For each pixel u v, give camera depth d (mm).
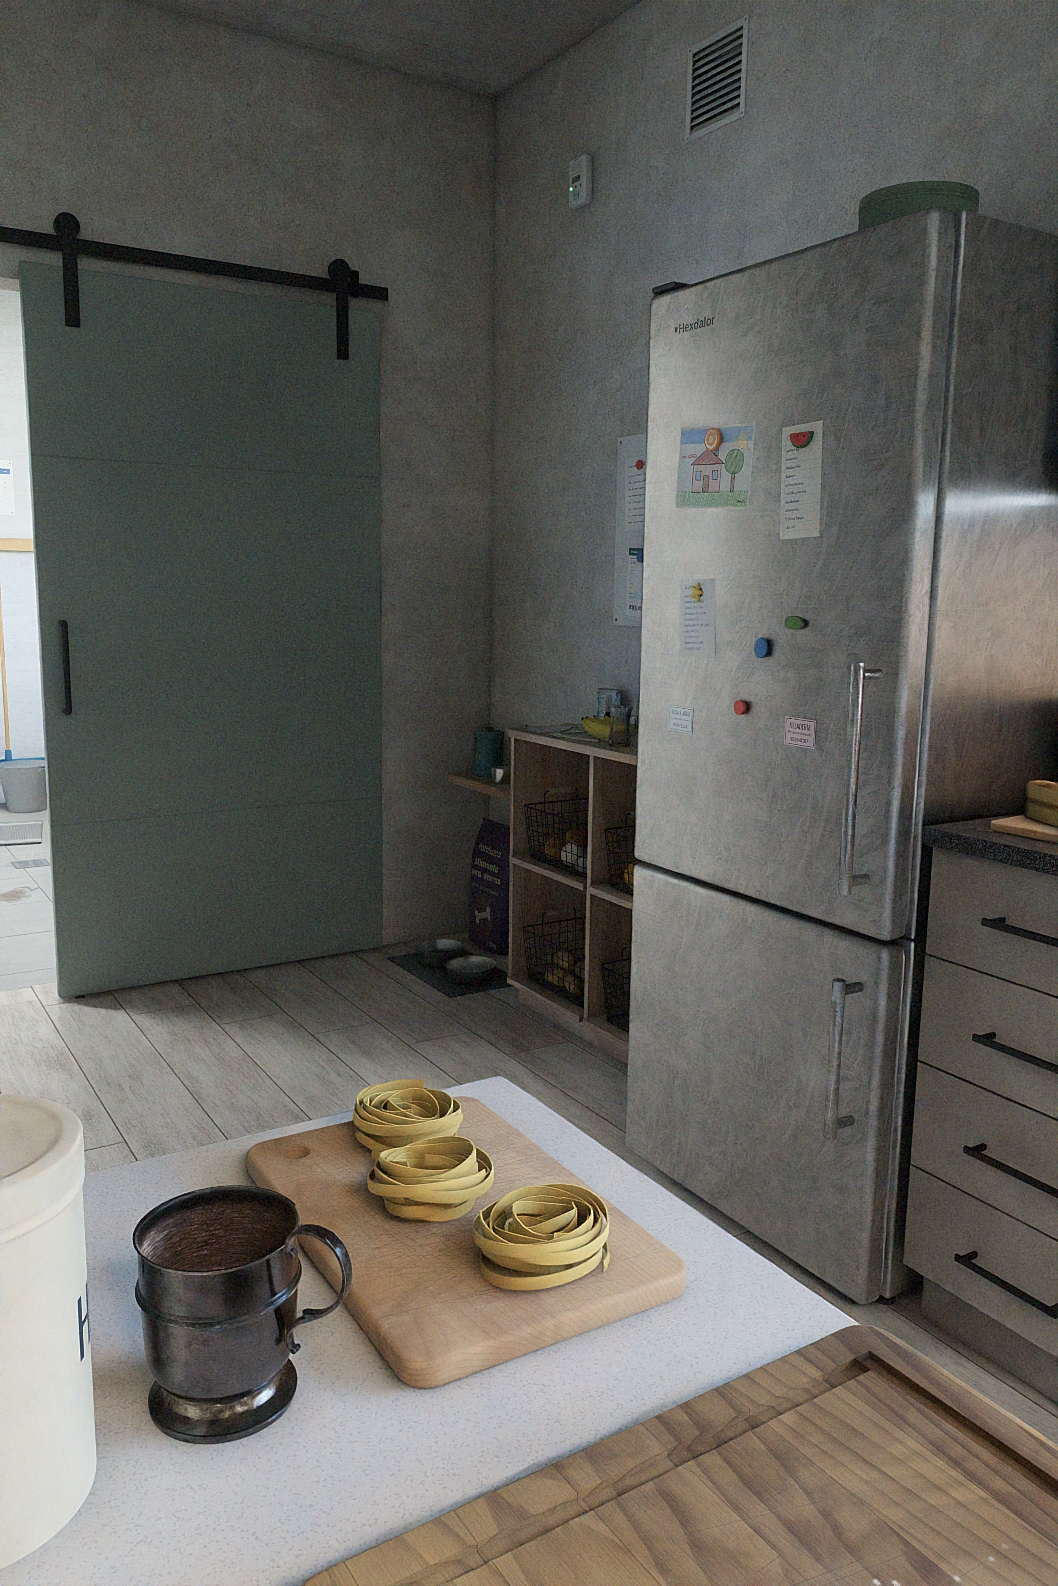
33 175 3307
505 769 3965
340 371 3801
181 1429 527
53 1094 2981
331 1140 780
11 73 3243
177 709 3685
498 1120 813
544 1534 440
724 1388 522
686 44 3184
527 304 3934
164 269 3526
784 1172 2204
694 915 2371
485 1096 886
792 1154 2182
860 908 1996
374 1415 545
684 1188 2562
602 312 3589
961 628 1938
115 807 3629
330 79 3702
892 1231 2080
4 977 3848
